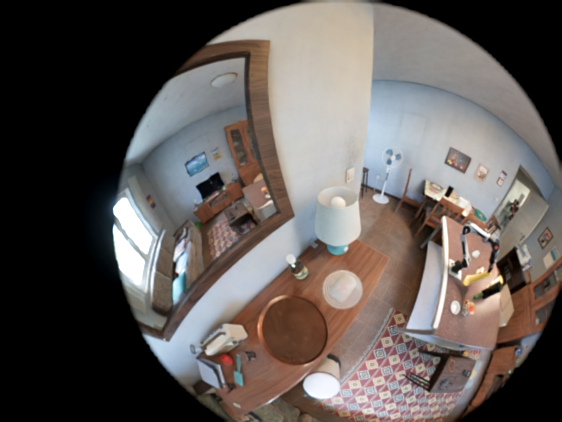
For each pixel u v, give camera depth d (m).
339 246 0.573
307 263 0.578
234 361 0.151
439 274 1.084
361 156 0.669
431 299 0.894
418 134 1.447
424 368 0.457
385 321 0.961
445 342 0.519
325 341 0.325
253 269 0.373
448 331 0.352
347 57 0.154
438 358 0.493
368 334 0.874
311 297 0.460
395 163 2.086
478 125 0.588
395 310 1.033
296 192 0.410
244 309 0.364
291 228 0.476
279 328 0.342
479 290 0.470
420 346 0.683
